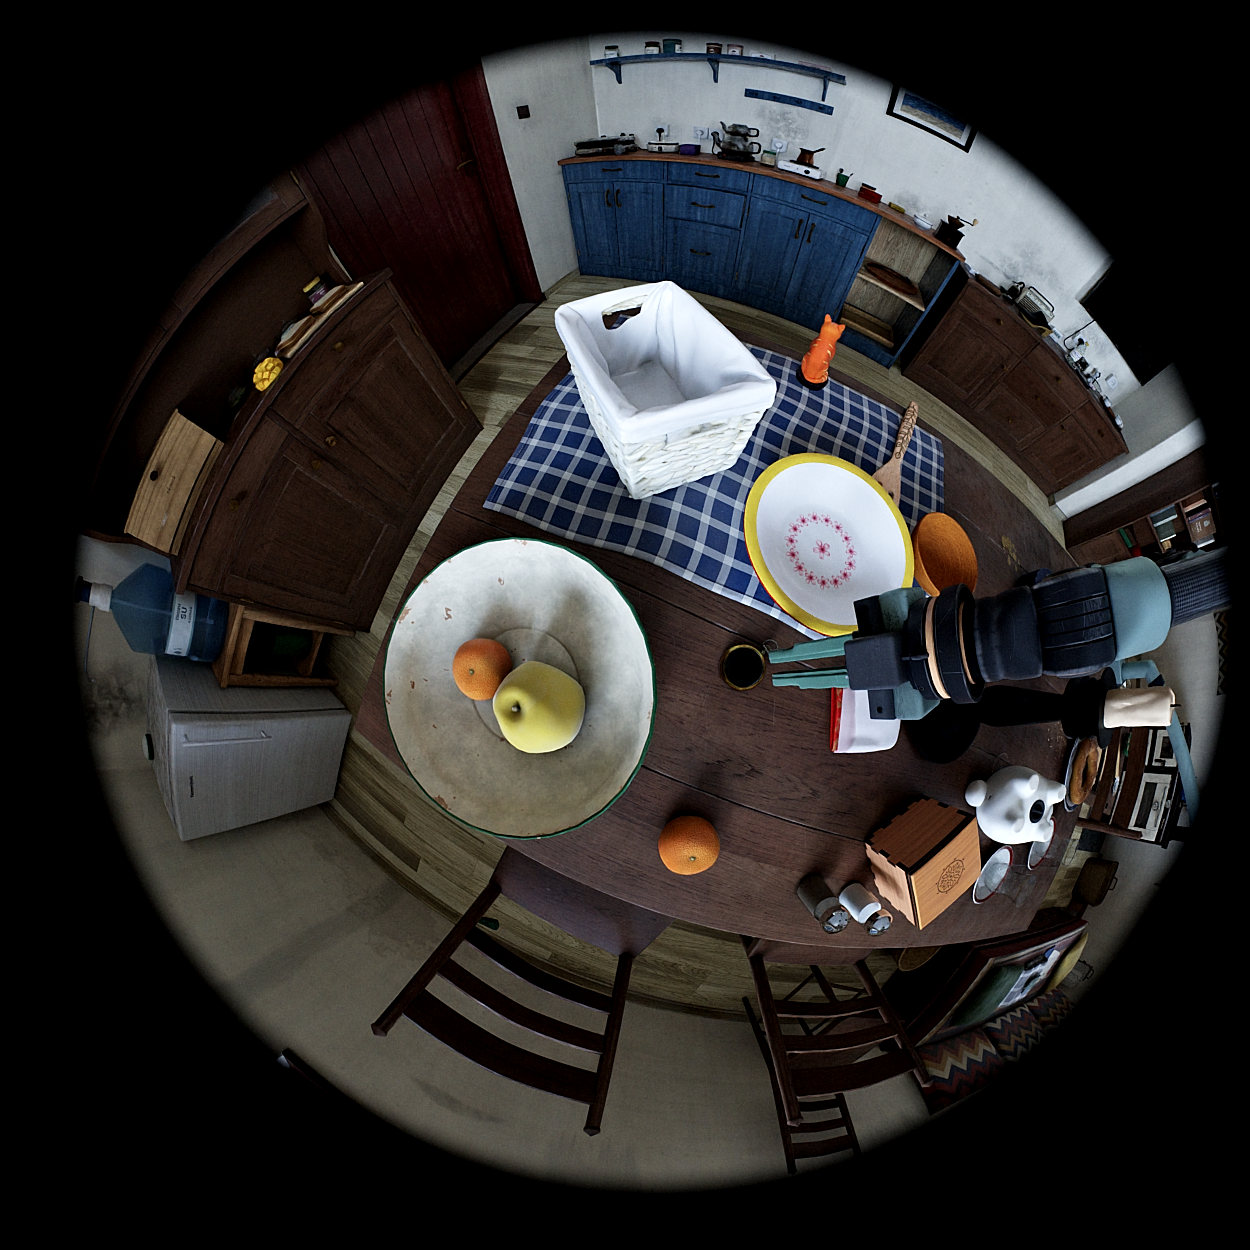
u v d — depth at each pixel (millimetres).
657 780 327
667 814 320
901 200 540
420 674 318
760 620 356
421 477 1085
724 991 828
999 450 1289
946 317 862
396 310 574
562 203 981
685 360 329
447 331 1193
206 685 433
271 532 559
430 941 694
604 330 321
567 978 810
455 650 336
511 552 316
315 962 301
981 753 316
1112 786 473
